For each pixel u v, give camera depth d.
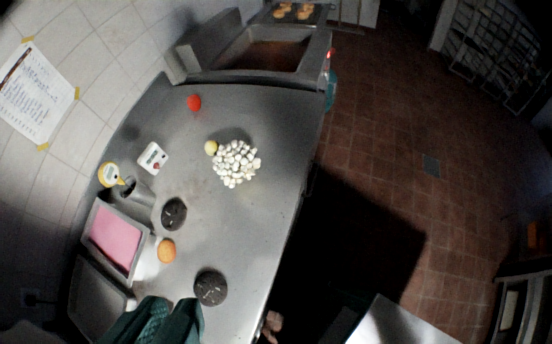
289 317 1.187
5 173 0.206
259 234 0.481
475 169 1.247
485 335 0.742
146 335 0.080
